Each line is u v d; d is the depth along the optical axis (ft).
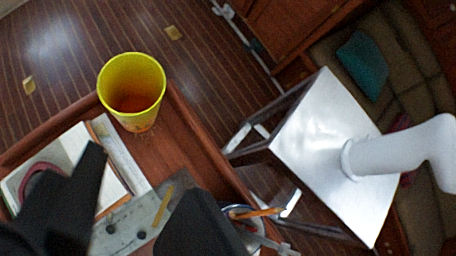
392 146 1.341
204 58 4.124
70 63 3.295
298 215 3.989
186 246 0.184
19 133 2.750
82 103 0.995
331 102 1.891
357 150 1.680
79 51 3.390
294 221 2.946
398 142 1.299
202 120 3.835
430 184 3.708
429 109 3.333
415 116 3.576
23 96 2.884
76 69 3.314
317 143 1.734
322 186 1.659
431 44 2.803
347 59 3.056
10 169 0.855
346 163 1.752
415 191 3.425
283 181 4.050
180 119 1.239
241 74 4.292
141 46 3.787
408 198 3.329
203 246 0.166
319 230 2.390
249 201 1.152
